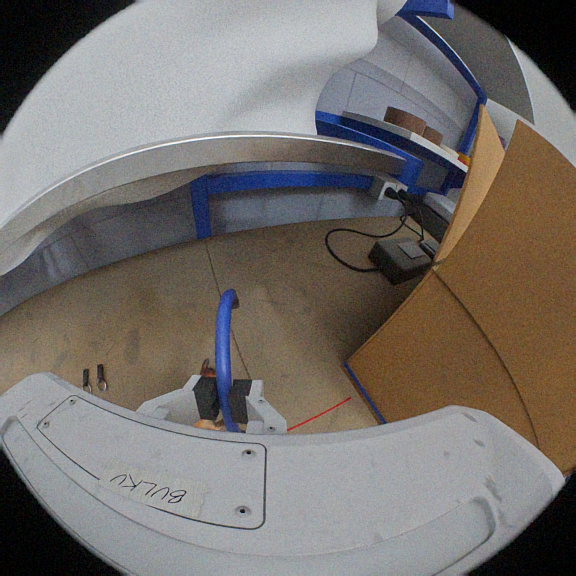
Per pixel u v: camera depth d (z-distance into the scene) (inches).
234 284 16.72
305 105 6.33
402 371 8.56
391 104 16.71
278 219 25.78
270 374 12.59
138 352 11.41
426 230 31.49
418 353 7.52
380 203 31.55
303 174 19.56
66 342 9.55
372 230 26.49
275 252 20.03
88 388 8.41
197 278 16.44
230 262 18.23
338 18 2.30
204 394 3.13
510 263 3.34
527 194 2.20
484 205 3.53
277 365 13.06
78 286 13.01
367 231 26.00
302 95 5.76
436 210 27.74
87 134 2.74
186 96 3.48
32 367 6.32
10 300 7.78
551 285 2.19
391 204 32.92
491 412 4.32
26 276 9.41
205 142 4.27
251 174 17.32
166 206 17.32
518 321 3.38
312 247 21.51
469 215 5.58
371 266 21.27
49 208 2.51
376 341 9.78
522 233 2.74
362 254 22.35
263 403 2.97
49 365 7.59
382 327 9.17
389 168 7.68
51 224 3.39
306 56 3.60
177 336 12.92
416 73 12.48
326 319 16.03
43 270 11.38
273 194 22.48
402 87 14.54
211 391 3.20
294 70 4.12
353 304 17.46
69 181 2.58
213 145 4.44
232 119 4.99
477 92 12.70
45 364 7.39
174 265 16.91
